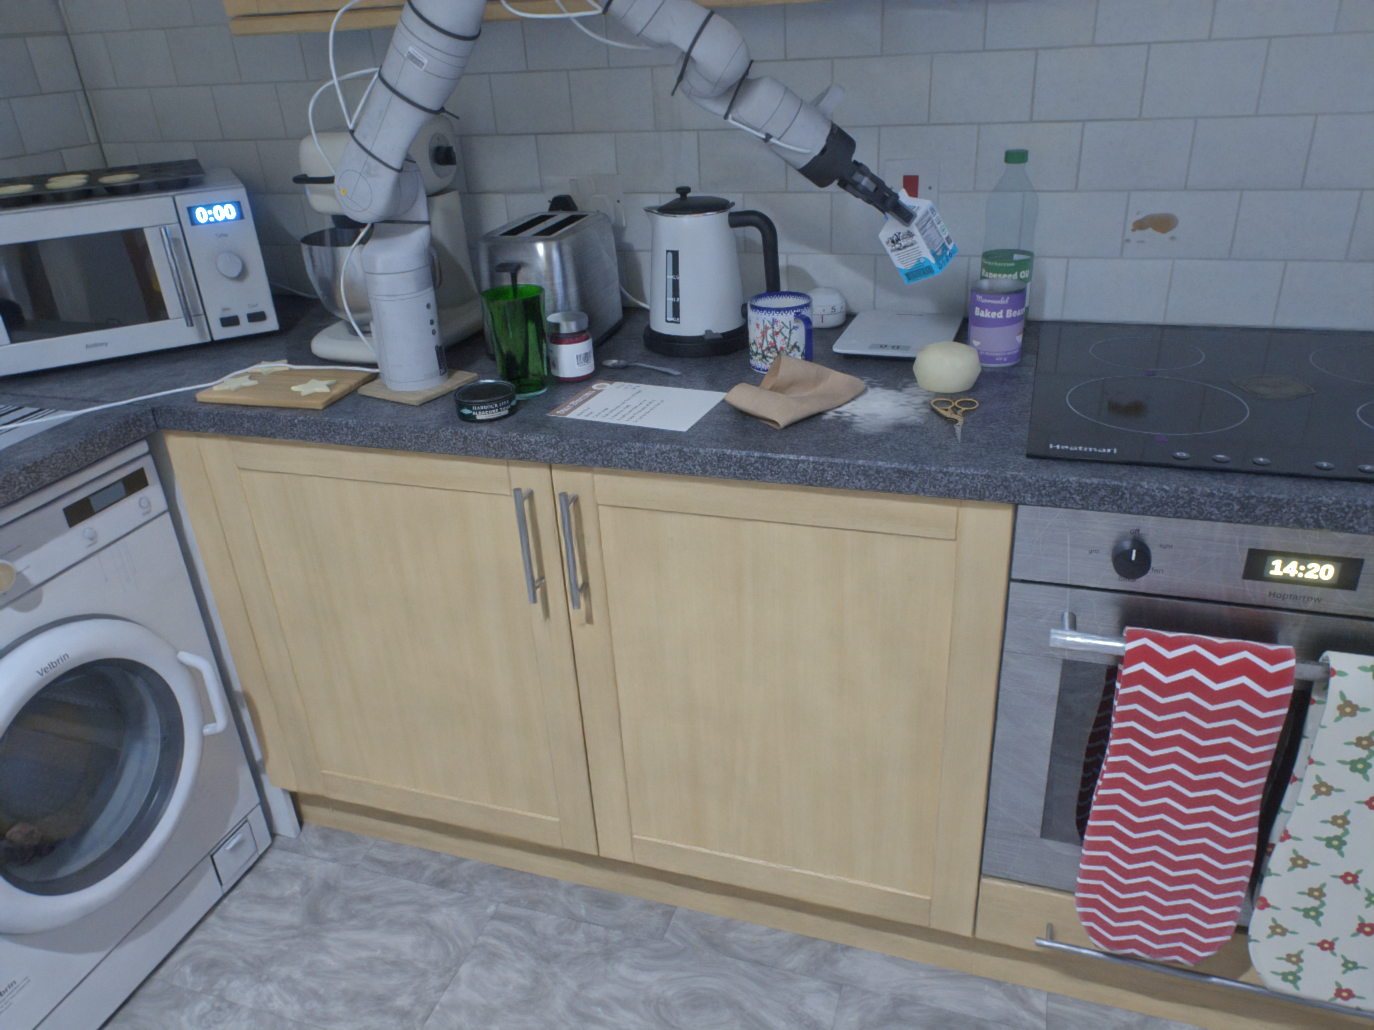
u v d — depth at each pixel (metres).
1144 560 1.150
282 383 1.557
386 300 1.444
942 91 1.564
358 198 1.369
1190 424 1.235
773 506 1.298
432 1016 1.623
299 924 1.805
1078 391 1.355
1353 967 1.224
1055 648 1.259
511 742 1.654
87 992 1.595
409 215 1.442
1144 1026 1.538
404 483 1.478
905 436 1.270
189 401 1.550
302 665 1.735
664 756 1.558
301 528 1.593
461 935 1.762
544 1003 1.632
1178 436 1.206
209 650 1.761
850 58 1.585
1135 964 1.386
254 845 1.916
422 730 1.710
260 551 1.643
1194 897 1.256
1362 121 1.413
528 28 1.725
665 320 1.601
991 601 1.258
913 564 1.276
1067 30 1.477
